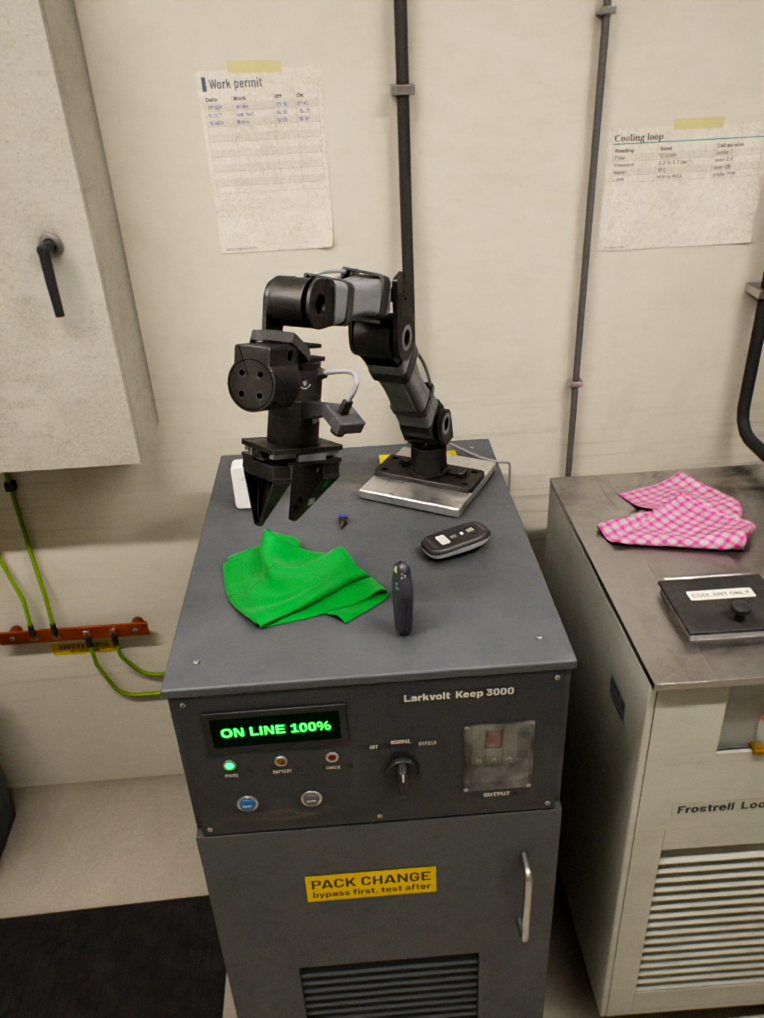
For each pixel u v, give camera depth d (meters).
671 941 1.454
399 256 1.546
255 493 0.999
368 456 1.596
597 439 1.766
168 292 1.553
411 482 1.456
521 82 1.413
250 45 1.361
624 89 1.428
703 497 1.540
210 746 1.092
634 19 1.377
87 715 2.067
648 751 1.209
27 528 1.789
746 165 1.502
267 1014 1.416
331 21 1.351
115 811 2.093
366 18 1.352
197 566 1.285
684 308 1.631
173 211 1.482
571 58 1.399
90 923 1.826
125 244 1.505
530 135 1.455
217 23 1.343
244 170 1.453
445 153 1.461
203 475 1.751
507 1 1.352
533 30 1.375
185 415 1.680
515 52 1.390
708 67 1.420
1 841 1.996
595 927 1.541
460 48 1.382
